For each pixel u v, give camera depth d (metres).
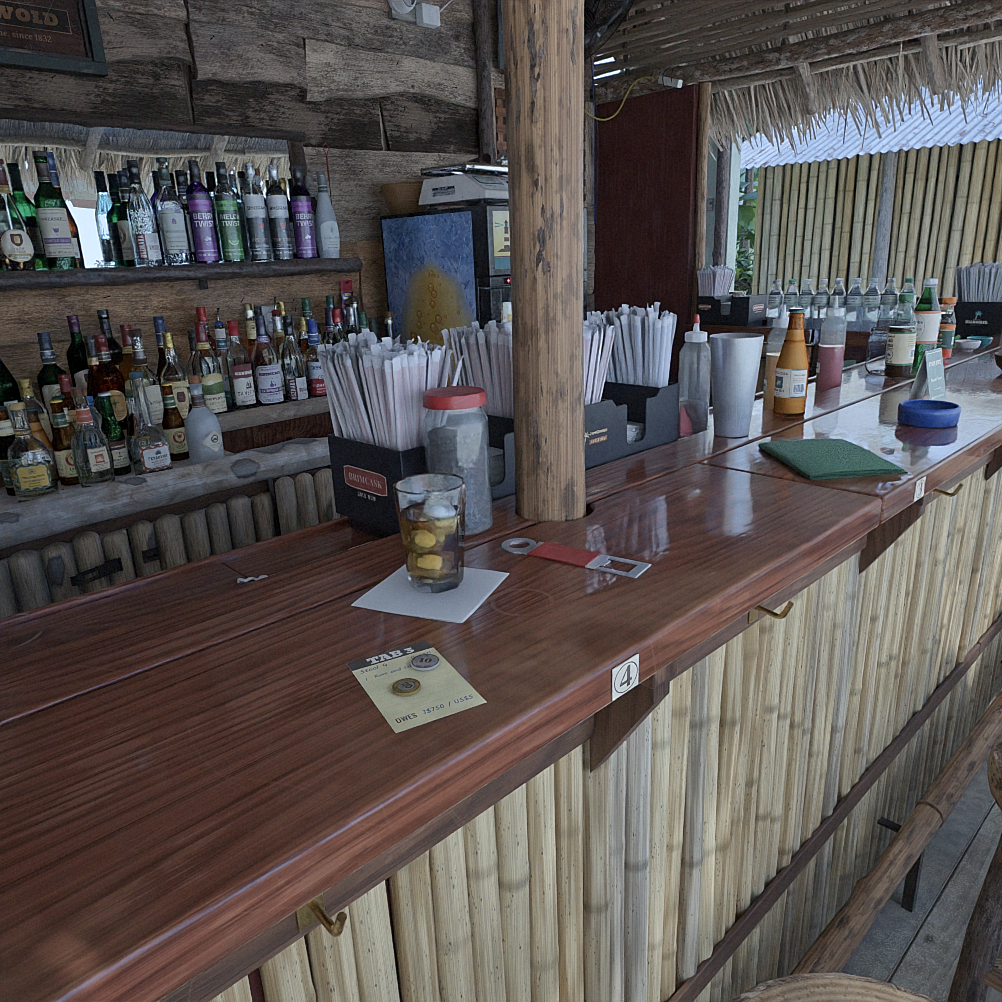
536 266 0.887
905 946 1.673
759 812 1.272
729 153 5.023
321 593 0.791
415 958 0.728
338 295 3.048
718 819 1.164
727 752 1.127
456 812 0.706
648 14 3.519
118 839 0.460
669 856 1.077
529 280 0.897
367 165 3.035
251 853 0.445
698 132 3.505
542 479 0.965
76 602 0.879
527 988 0.874
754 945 1.363
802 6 3.039
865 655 1.495
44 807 0.491
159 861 0.442
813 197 6.599
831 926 1.434
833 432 1.366
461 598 0.761
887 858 1.576
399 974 0.746
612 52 3.670
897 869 1.557
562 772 0.847
